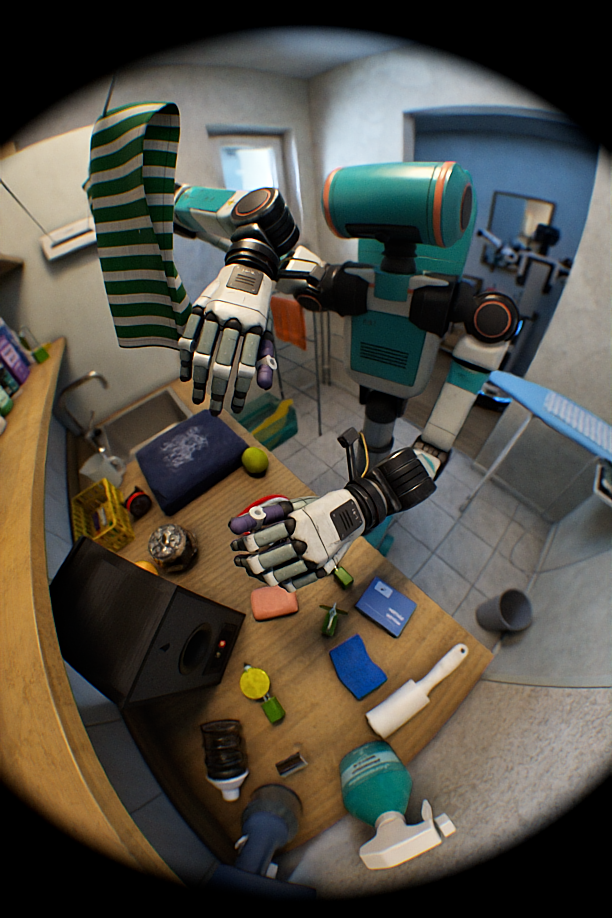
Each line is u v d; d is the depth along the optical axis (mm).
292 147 1003
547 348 911
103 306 735
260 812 191
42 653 110
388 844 86
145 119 79
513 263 1346
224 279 227
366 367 583
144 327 237
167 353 1022
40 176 316
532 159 910
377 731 291
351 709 344
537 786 84
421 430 1986
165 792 213
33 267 490
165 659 235
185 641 273
